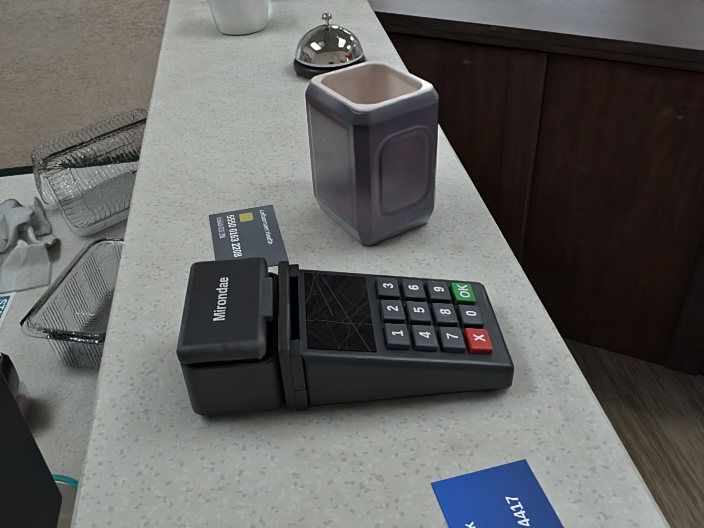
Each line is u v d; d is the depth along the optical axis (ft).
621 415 5.685
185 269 1.741
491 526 1.142
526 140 4.769
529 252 5.291
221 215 1.927
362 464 1.254
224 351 1.242
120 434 1.332
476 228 1.831
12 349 3.035
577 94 4.451
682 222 4.603
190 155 2.222
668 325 5.087
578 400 1.352
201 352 1.240
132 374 1.458
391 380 1.318
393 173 1.675
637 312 5.147
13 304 3.283
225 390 1.298
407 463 1.252
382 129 1.588
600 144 4.565
